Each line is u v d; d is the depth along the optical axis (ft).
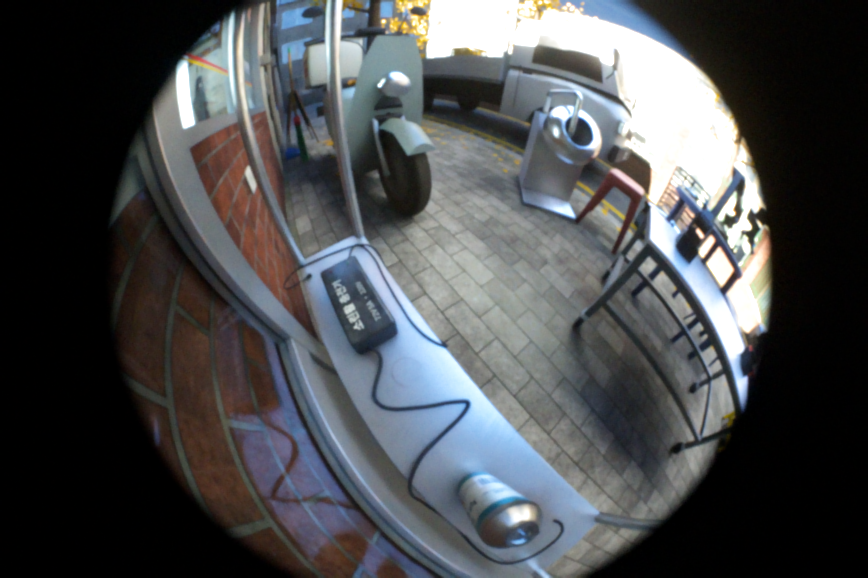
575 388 1.949
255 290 0.755
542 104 5.399
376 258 1.649
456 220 3.675
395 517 0.483
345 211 3.713
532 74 4.937
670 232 1.476
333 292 1.218
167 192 0.185
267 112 3.341
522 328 2.463
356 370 1.107
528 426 1.716
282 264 2.024
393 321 1.143
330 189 4.262
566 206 4.316
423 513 0.790
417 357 1.195
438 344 1.245
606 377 1.991
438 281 2.834
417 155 2.509
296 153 5.927
